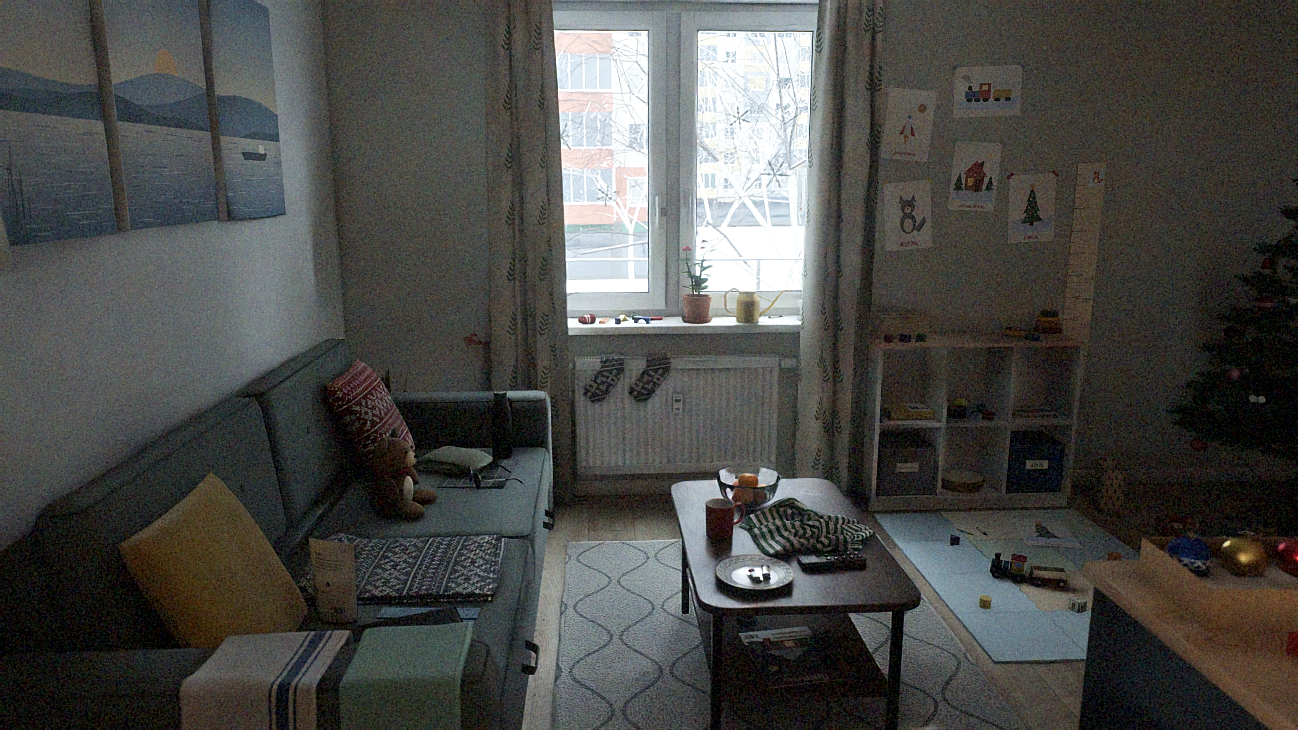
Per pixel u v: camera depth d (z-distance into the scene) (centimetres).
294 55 329.2
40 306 176.7
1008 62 382.1
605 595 310.5
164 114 222.5
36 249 175.6
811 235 376.1
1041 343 377.0
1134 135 391.5
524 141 359.1
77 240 189.6
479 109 374.3
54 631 159.4
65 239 180.2
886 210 392.2
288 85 322.3
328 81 368.7
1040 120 387.9
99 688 145.8
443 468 303.2
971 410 403.2
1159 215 399.5
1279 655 111.9
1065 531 364.9
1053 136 389.6
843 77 363.6
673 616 296.2
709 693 252.0
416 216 381.9
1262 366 344.9
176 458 190.1
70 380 186.4
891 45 378.0
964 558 339.6
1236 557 127.5
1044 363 406.6
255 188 281.6
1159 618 121.3
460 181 379.9
